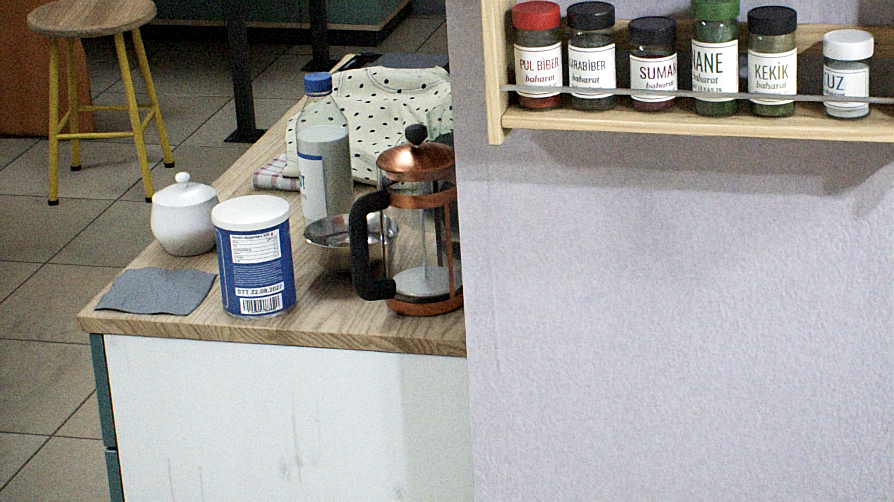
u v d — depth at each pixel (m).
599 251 2.169
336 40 6.493
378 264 2.551
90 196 5.383
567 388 2.236
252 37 6.555
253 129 5.741
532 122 2.040
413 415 2.396
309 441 2.442
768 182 2.099
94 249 5.052
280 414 2.437
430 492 2.429
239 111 5.710
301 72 6.268
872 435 2.173
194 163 5.578
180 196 2.578
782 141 2.080
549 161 2.145
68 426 4.198
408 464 2.422
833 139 1.975
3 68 5.740
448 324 2.382
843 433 2.180
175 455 2.492
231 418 2.455
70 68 5.430
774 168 2.092
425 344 2.356
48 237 5.136
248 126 5.721
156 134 5.806
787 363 2.166
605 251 2.168
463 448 2.397
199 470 2.492
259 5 6.477
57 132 5.290
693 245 2.142
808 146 2.076
